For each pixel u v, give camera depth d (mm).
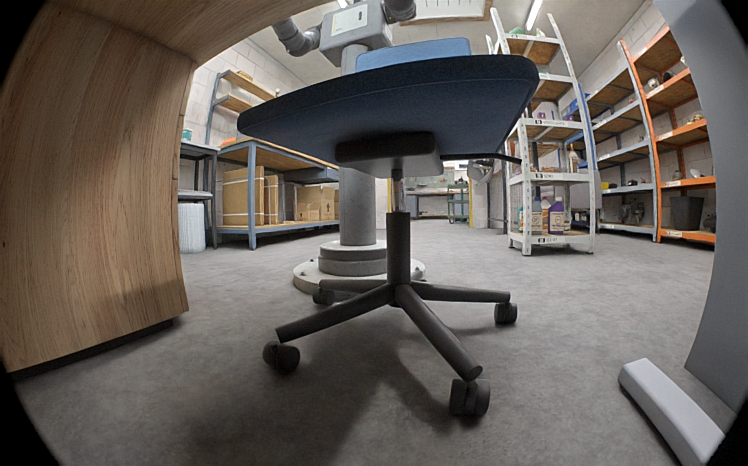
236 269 1011
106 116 214
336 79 257
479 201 3425
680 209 825
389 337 459
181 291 424
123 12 131
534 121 1130
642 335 255
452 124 313
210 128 1735
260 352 372
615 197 2120
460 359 252
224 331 427
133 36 203
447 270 1010
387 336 463
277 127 323
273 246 1835
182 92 392
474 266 1055
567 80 1036
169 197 402
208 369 285
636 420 100
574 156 1129
